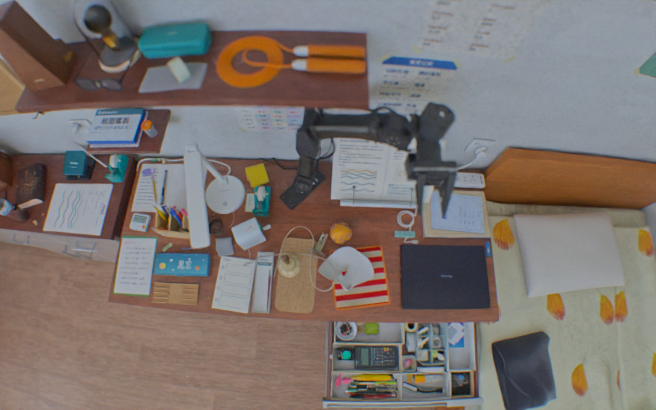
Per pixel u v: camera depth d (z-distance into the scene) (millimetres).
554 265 1218
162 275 1110
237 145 1208
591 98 822
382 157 1066
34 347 1640
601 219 1299
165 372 1637
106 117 946
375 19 665
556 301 1270
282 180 1251
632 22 557
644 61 651
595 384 1116
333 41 686
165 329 1725
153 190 1222
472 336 1110
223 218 1192
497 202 1498
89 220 1150
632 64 670
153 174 1256
